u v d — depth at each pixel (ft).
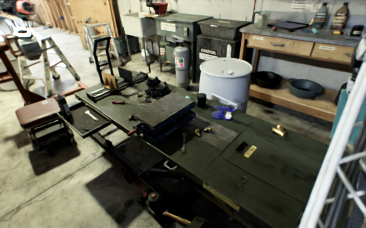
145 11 13.347
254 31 7.269
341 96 3.066
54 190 5.513
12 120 8.394
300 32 6.781
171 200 4.920
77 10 14.894
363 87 1.169
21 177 5.927
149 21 11.868
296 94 7.731
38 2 24.265
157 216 4.684
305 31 6.733
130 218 4.795
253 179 3.409
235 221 4.652
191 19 9.418
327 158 1.363
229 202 3.189
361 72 1.428
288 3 7.884
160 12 11.138
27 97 7.986
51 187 5.597
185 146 4.129
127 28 12.512
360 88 1.179
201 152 3.973
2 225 4.794
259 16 7.341
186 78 9.631
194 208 4.947
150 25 12.038
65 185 5.634
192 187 5.287
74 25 20.777
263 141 4.169
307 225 1.100
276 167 3.602
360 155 1.091
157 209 4.670
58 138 6.803
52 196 5.363
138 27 11.748
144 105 5.499
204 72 5.759
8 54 9.915
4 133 7.688
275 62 9.178
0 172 6.118
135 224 4.674
